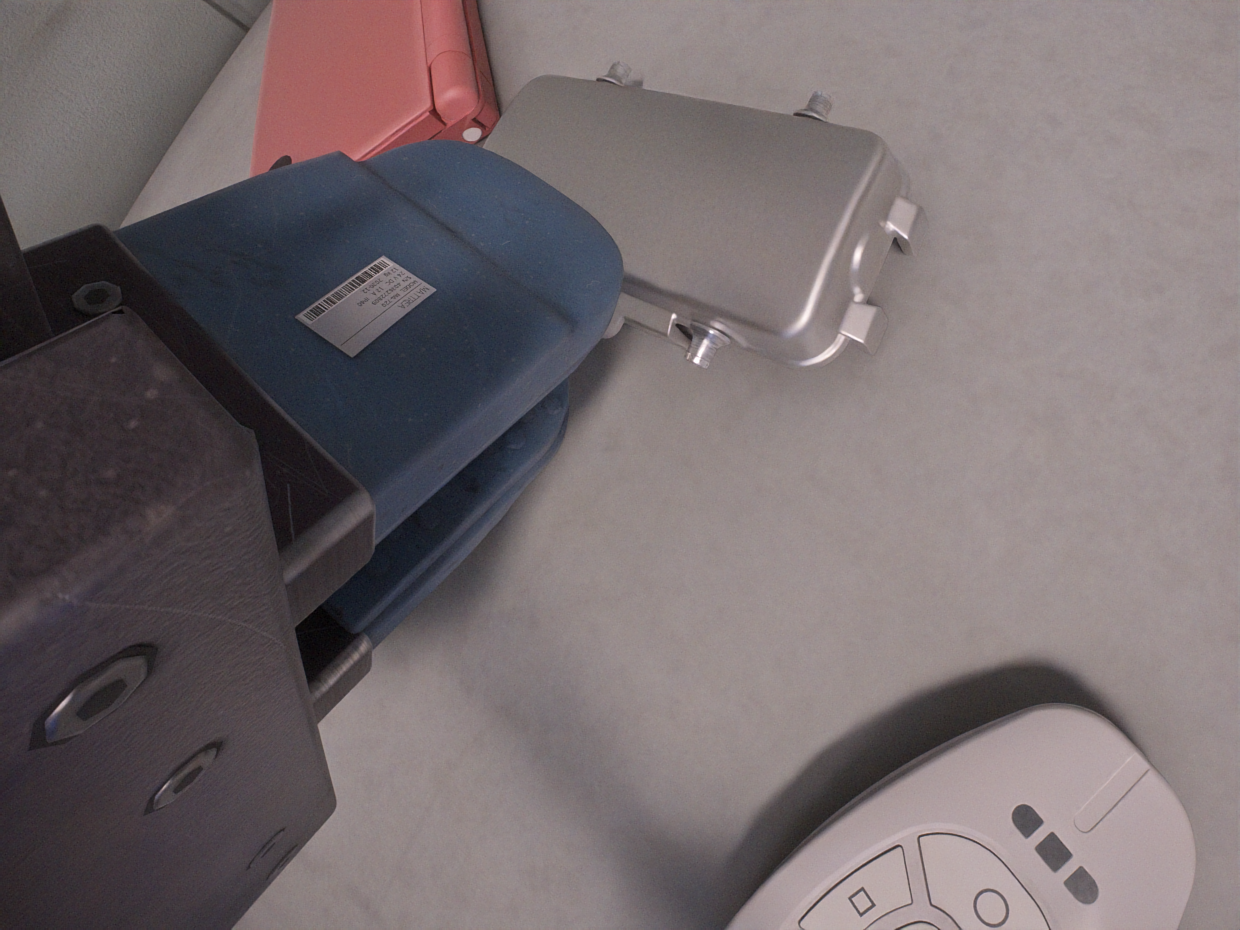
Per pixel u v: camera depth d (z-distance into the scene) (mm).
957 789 77
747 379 129
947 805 76
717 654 110
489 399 63
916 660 97
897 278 123
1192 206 104
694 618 115
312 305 61
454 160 89
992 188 122
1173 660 82
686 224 118
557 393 101
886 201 113
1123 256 107
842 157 111
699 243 116
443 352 63
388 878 117
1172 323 99
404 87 182
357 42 207
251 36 314
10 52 251
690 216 118
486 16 217
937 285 120
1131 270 105
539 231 85
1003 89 128
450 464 62
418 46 188
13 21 248
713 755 104
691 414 131
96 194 297
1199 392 94
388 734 130
